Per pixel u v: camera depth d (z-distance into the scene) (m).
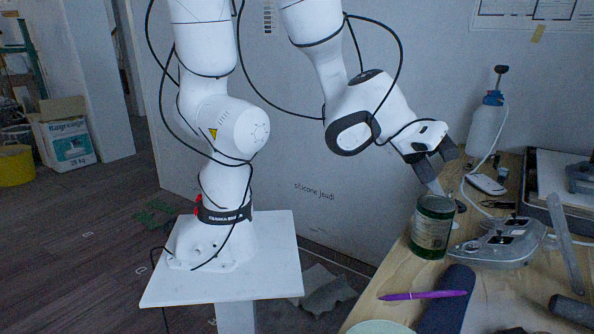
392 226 1.598
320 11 0.524
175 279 0.710
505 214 0.790
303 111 1.664
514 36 1.081
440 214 0.584
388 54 1.330
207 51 0.565
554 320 0.503
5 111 3.309
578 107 1.051
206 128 0.622
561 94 1.064
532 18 1.039
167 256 0.767
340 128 0.618
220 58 0.580
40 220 2.254
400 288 0.561
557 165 0.932
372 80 0.587
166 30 2.041
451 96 1.251
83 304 1.585
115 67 3.055
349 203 1.698
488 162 1.086
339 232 1.804
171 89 2.216
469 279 0.549
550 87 1.074
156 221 2.243
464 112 1.244
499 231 0.577
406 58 1.296
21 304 1.580
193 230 0.735
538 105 1.108
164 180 2.682
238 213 0.717
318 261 1.900
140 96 4.767
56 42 2.926
